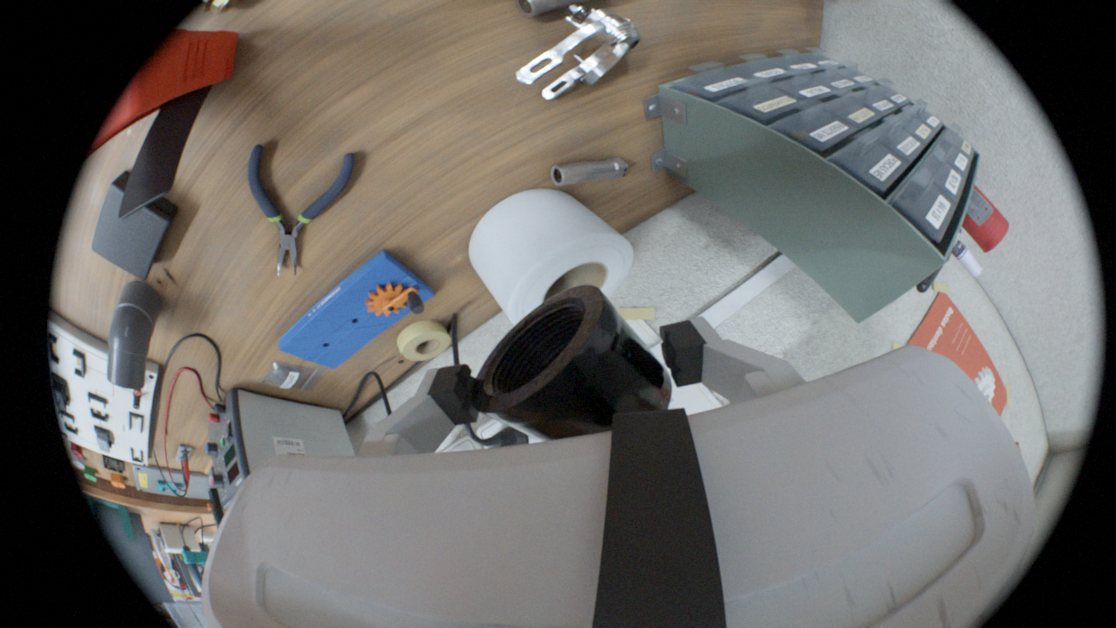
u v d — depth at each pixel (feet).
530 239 0.896
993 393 0.672
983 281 0.838
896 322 1.051
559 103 0.764
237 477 0.608
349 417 1.517
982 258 0.783
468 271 1.197
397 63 0.433
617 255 1.045
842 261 0.768
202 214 0.373
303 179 0.536
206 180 0.324
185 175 0.261
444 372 0.325
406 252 0.947
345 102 0.446
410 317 1.212
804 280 1.256
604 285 1.172
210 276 0.499
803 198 0.745
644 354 0.304
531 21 0.476
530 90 0.682
